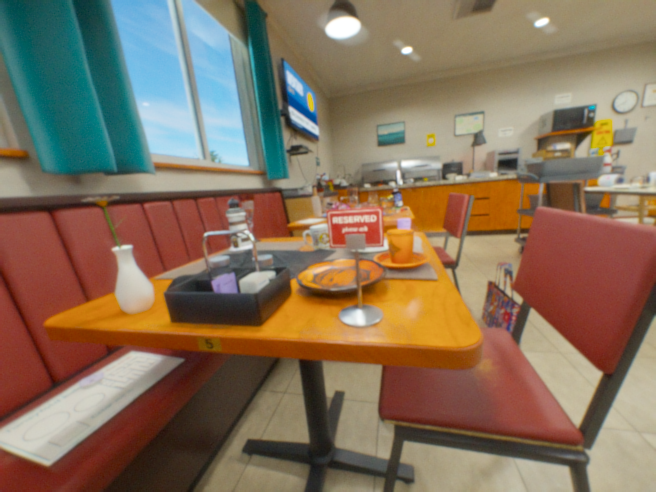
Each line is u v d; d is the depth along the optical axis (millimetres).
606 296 456
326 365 1420
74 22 801
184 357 837
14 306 706
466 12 2716
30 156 829
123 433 581
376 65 3801
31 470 511
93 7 888
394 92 4466
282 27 2697
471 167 4482
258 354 369
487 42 3428
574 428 495
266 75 2102
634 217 4136
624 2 2835
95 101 851
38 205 767
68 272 824
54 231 807
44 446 553
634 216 4133
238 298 384
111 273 943
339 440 992
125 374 767
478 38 3307
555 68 3909
